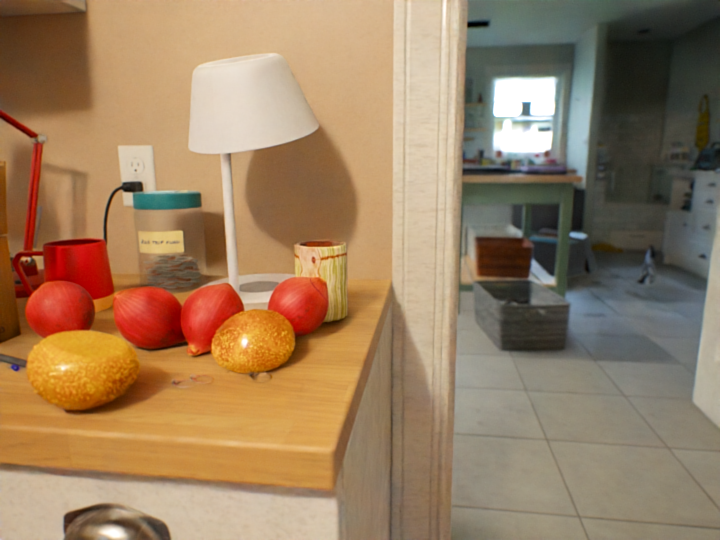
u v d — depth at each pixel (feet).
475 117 21.381
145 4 2.940
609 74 20.351
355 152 2.936
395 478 3.231
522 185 10.208
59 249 2.265
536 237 15.847
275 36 2.873
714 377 6.169
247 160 3.035
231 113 2.193
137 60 3.011
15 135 3.215
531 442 5.831
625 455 5.557
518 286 10.313
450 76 2.751
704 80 17.466
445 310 3.004
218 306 1.811
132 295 1.829
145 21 2.959
